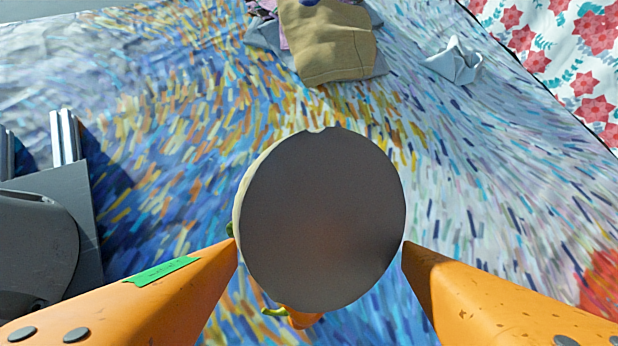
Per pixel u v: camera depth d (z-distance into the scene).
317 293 0.116
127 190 0.499
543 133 0.656
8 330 0.063
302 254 0.113
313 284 0.115
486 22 0.812
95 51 0.640
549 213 0.560
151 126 0.564
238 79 0.643
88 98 0.580
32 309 0.366
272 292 0.108
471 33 0.806
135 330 0.065
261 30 0.692
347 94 0.653
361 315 0.443
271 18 0.732
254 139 0.573
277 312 0.400
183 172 0.525
